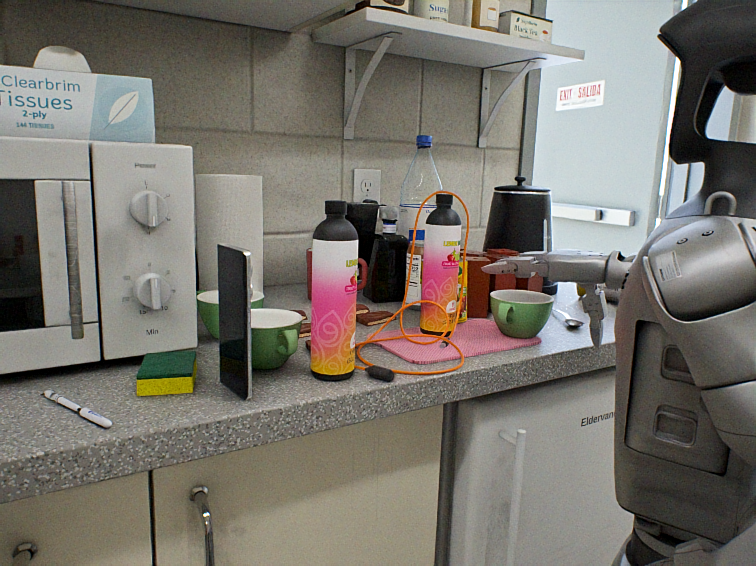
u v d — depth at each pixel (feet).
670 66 6.949
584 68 8.210
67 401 1.922
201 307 2.660
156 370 2.080
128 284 2.249
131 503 1.918
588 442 3.050
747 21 1.512
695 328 1.293
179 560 2.041
